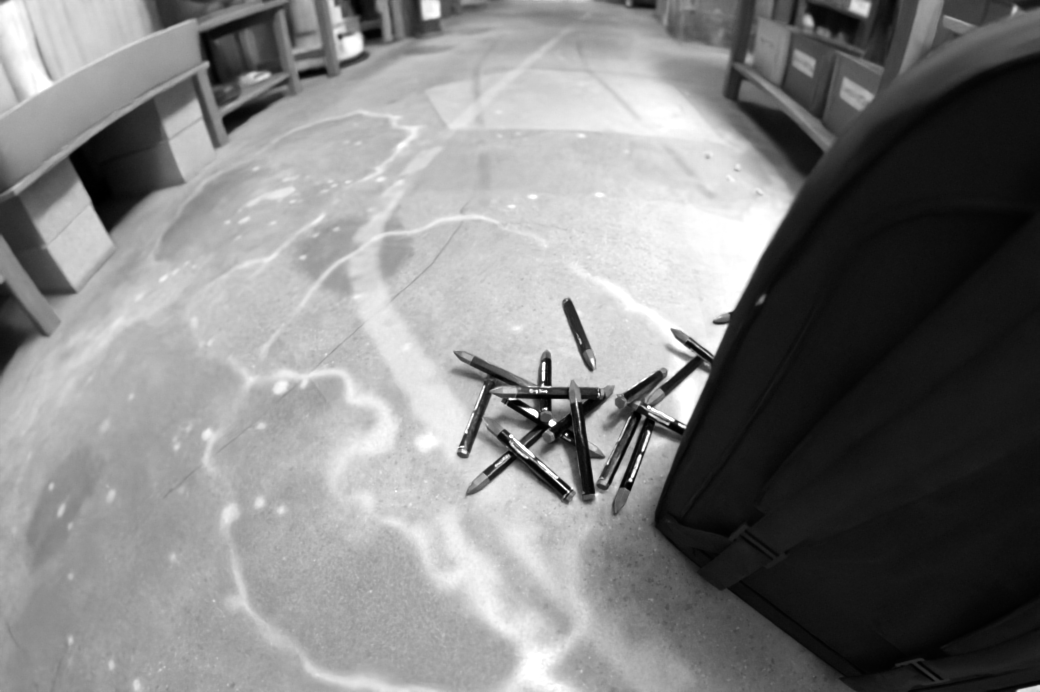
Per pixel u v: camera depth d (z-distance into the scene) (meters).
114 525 0.337
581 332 0.494
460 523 0.368
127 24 0.787
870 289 0.126
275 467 0.398
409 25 2.051
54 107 0.409
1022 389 0.078
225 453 0.406
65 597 0.271
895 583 0.176
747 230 0.659
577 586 0.332
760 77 0.973
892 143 0.095
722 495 0.257
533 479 0.395
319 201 0.740
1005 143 0.065
